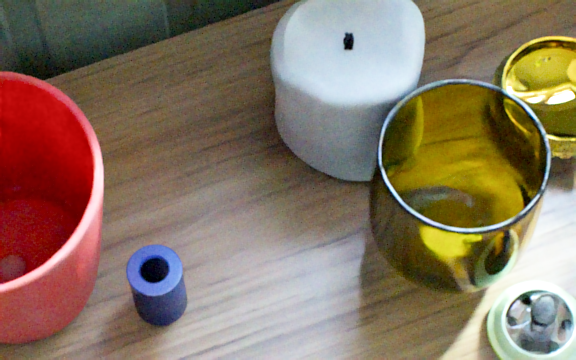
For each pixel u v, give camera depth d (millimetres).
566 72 708
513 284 675
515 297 660
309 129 668
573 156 705
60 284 603
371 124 658
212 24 745
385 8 658
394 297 673
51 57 758
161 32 777
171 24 786
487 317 667
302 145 691
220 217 694
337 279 678
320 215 693
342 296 674
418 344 662
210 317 670
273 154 708
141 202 698
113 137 715
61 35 744
